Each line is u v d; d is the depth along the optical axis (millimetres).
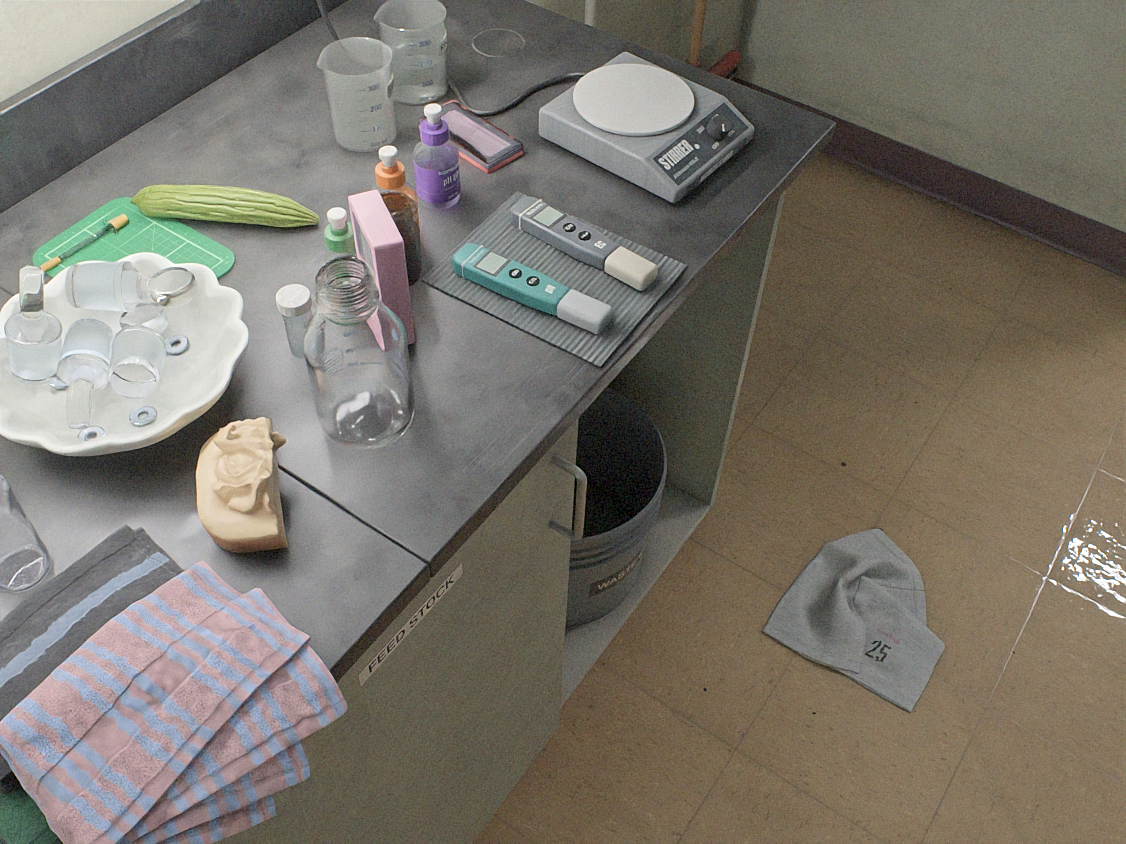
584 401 1003
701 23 2304
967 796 1686
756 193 1194
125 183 1173
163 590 810
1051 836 1649
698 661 1824
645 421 1665
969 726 1762
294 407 977
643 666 1815
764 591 1915
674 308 1097
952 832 1649
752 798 1676
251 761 747
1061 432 2172
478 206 1165
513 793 1670
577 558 1549
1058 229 2511
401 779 1124
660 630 1860
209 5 1243
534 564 1164
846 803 1675
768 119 1284
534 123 1264
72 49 1143
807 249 2504
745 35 2675
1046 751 1737
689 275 1105
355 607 849
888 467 2102
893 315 2373
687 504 1886
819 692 1794
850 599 1888
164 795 716
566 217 1123
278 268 1093
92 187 1167
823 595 1898
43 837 709
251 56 1334
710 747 1727
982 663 1836
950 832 1649
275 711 769
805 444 2132
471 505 914
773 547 1975
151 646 767
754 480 2072
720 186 1199
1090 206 2433
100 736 722
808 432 2152
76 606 810
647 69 1254
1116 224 2424
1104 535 2013
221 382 914
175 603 805
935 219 2590
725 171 1217
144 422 935
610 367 1022
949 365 2282
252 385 992
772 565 1951
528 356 1026
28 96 1103
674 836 1635
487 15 1415
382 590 859
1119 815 1672
